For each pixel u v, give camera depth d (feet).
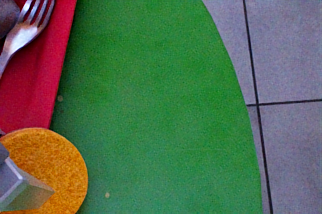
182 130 1.807
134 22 1.933
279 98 4.475
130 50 1.900
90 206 1.739
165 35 1.914
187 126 1.810
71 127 1.821
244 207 1.724
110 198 1.745
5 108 1.827
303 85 4.503
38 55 1.879
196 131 1.804
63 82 1.871
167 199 1.739
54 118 1.832
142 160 1.780
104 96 1.851
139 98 1.845
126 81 1.865
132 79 1.867
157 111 1.829
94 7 1.956
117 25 1.931
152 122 1.818
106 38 1.917
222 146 1.786
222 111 1.823
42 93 1.779
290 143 4.357
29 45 1.896
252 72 4.551
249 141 1.791
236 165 1.766
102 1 1.962
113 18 1.940
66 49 1.908
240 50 4.615
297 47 4.608
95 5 1.958
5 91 1.846
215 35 1.910
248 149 1.781
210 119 1.816
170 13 1.940
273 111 4.442
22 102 1.832
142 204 1.736
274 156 4.328
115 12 1.947
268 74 4.541
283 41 4.629
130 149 1.792
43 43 1.891
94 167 1.777
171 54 1.891
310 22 4.676
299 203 4.210
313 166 4.295
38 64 1.867
